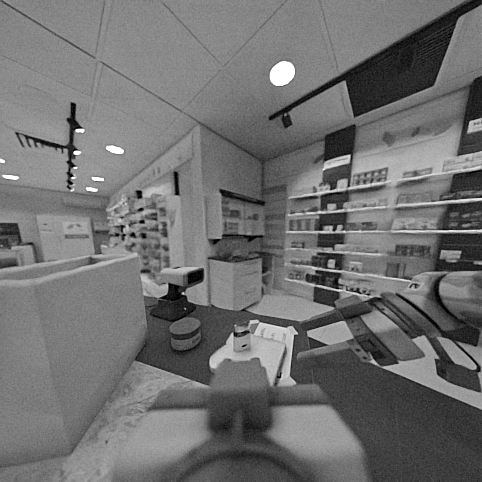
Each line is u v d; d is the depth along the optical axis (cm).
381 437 75.2
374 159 170.6
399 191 160.8
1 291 13.5
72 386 16.2
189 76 120.3
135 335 28.4
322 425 7.7
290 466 6.0
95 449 16.2
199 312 44.7
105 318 21.0
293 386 11.0
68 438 15.7
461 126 132.1
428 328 16.9
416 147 150.0
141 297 31.3
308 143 209.6
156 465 6.5
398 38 96.9
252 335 33.1
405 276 150.2
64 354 15.5
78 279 17.8
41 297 14.0
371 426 79.5
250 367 10.3
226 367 10.3
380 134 164.8
